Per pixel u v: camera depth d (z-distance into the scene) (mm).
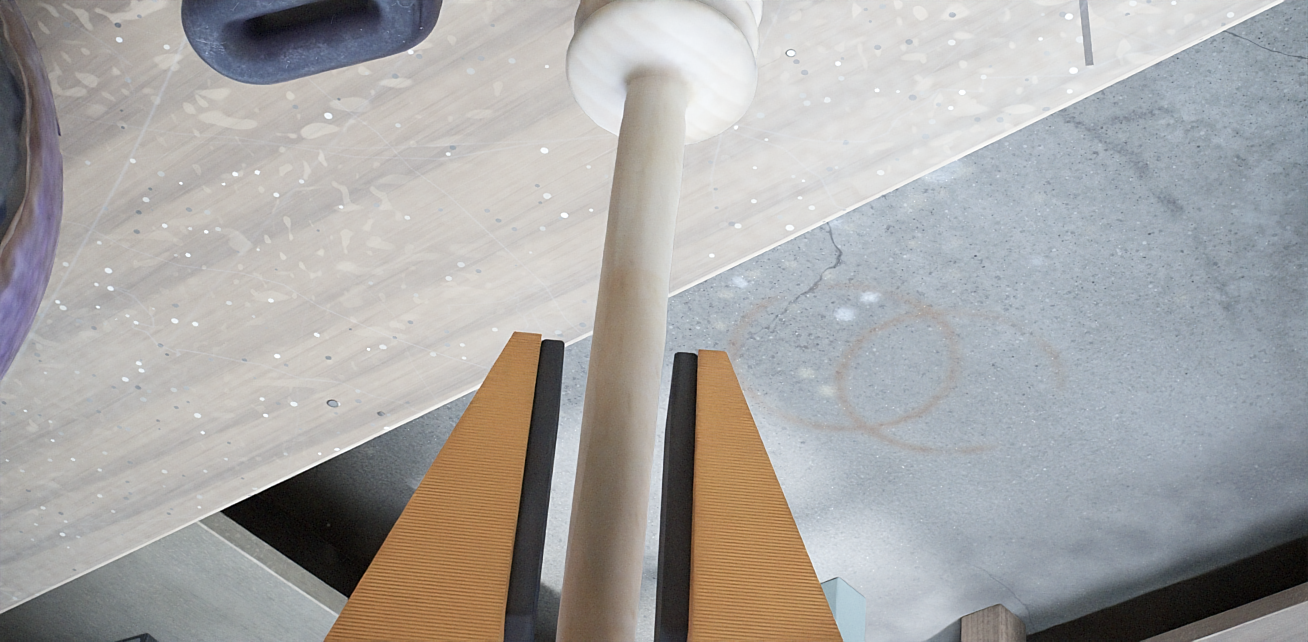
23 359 294
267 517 1758
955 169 1427
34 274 211
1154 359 1561
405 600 135
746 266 1511
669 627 142
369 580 137
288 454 306
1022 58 240
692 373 166
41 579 337
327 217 267
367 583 136
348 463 1719
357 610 134
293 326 284
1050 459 1657
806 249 1494
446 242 269
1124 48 238
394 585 137
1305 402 1589
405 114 253
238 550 1225
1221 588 1780
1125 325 1534
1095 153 1408
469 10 240
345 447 304
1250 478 1662
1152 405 1601
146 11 243
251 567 1237
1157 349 1552
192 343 288
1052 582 1784
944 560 1768
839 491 1704
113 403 300
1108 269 1491
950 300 1525
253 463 308
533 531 148
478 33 243
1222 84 1356
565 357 1598
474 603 136
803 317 1548
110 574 1256
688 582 146
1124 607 1809
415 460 1709
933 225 1468
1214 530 1717
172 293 280
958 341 1558
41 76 216
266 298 280
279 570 1245
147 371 293
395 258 272
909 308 1534
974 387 1596
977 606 1817
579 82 212
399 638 132
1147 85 1360
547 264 271
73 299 283
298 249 272
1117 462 1656
